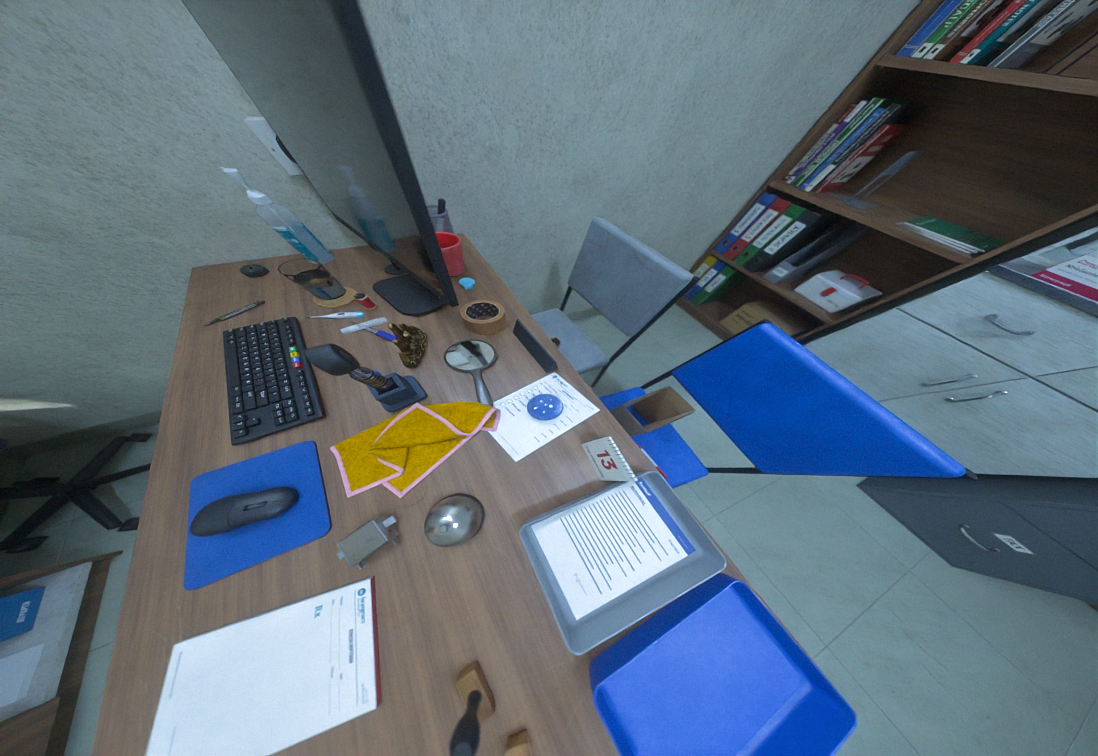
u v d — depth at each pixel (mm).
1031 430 714
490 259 883
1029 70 647
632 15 467
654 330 1567
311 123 270
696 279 518
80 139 381
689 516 323
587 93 550
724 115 706
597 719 244
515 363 482
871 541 978
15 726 554
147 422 1015
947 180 810
